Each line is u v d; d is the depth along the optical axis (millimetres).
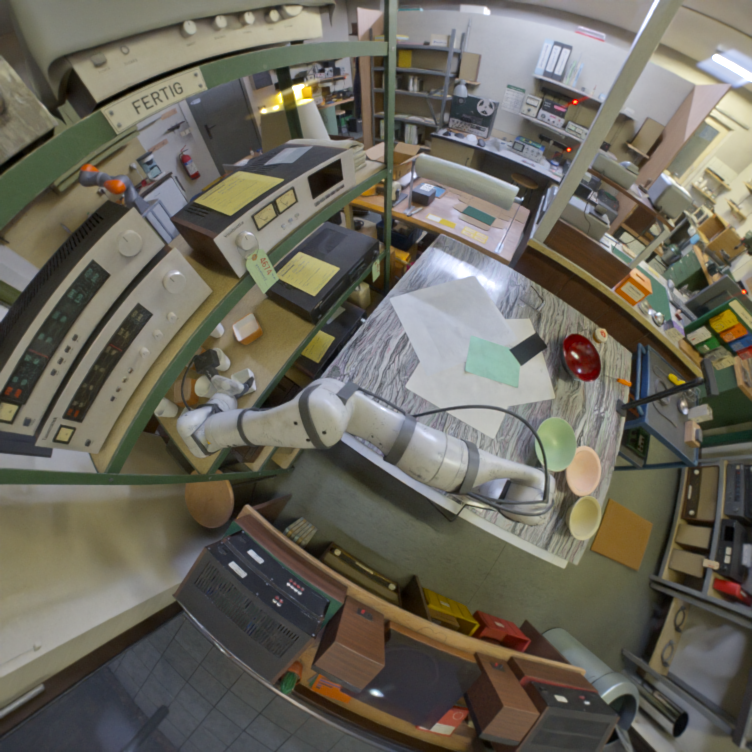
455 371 784
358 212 2394
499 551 1220
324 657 407
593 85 932
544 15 1148
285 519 1326
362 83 1731
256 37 160
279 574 592
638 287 732
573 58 841
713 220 1338
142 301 298
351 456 1492
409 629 628
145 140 1464
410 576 1185
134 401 349
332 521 1331
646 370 797
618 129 1093
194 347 418
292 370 1186
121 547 482
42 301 159
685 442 636
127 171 1517
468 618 906
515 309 883
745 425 850
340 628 500
